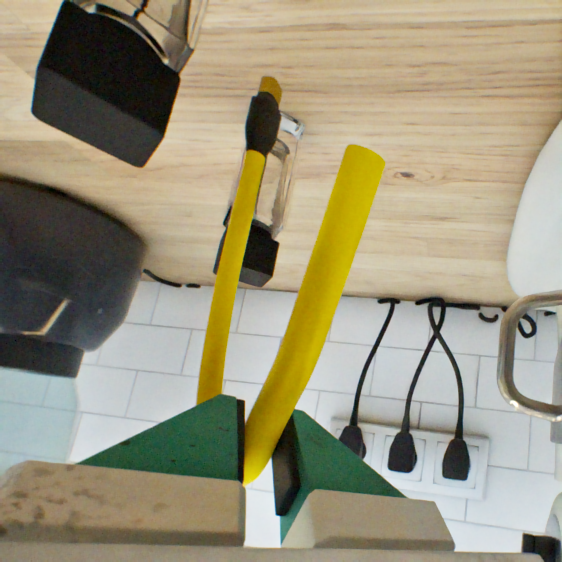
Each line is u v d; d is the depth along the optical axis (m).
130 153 0.137
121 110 0.117
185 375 0.600
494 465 0.518
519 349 0.548
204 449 0.064
